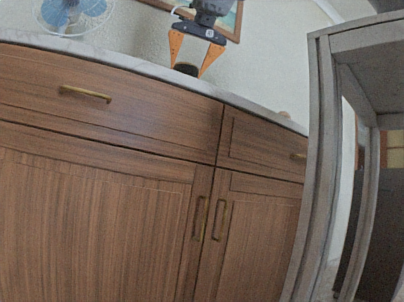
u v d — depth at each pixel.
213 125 0.563
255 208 0.626
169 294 0.497
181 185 0.525
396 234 0.779
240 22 1.149
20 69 0.342
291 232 0.707
